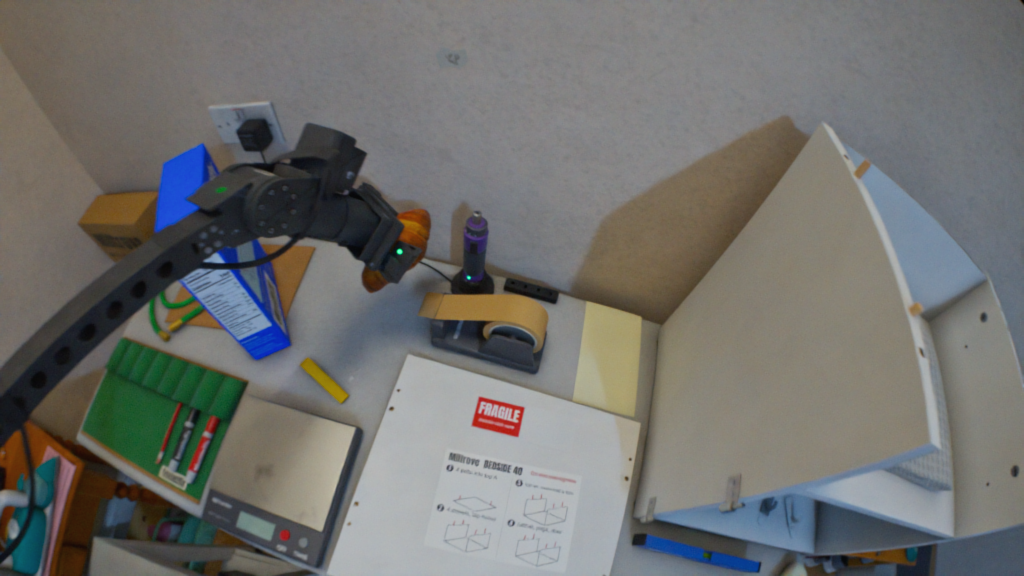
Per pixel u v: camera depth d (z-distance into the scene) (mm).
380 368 657
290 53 392
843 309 220
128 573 516
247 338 593
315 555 528
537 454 592
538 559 538
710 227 483
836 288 231
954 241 206
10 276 564
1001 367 175
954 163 163
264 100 477
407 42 363
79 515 610
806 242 276
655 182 456
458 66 384
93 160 641
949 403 271
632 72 326
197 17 322
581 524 555
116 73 400
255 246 626
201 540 1144
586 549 542
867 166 184
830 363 231
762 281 355
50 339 189
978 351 219
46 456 570
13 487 546
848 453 193
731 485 336
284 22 344
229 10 319
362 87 439
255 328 581
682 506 425
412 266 526
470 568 534
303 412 595
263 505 544
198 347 672
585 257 644
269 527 539
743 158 362
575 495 569
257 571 996
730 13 212
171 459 578
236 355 666
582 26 295
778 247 327
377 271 507
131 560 525
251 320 560
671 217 498
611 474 581
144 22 311
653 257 585
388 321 688
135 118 515
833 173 227
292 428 586
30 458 210
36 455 576
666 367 601
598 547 543
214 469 593
